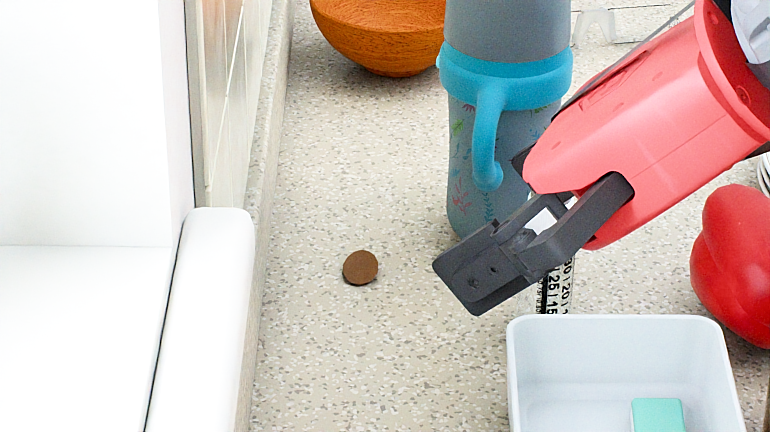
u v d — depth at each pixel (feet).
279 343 3.157
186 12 2.418
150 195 2.283
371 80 4.004
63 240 2.321
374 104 3.908
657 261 3.382
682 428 2.858
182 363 2.123
